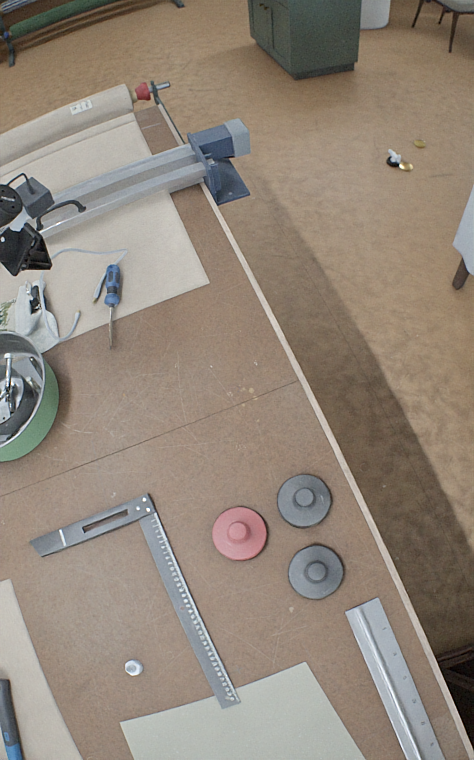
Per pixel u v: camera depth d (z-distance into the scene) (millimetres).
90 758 650
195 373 950
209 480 863
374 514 1683
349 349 1956
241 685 709
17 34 3146
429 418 1814
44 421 888
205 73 2890
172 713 689
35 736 665
